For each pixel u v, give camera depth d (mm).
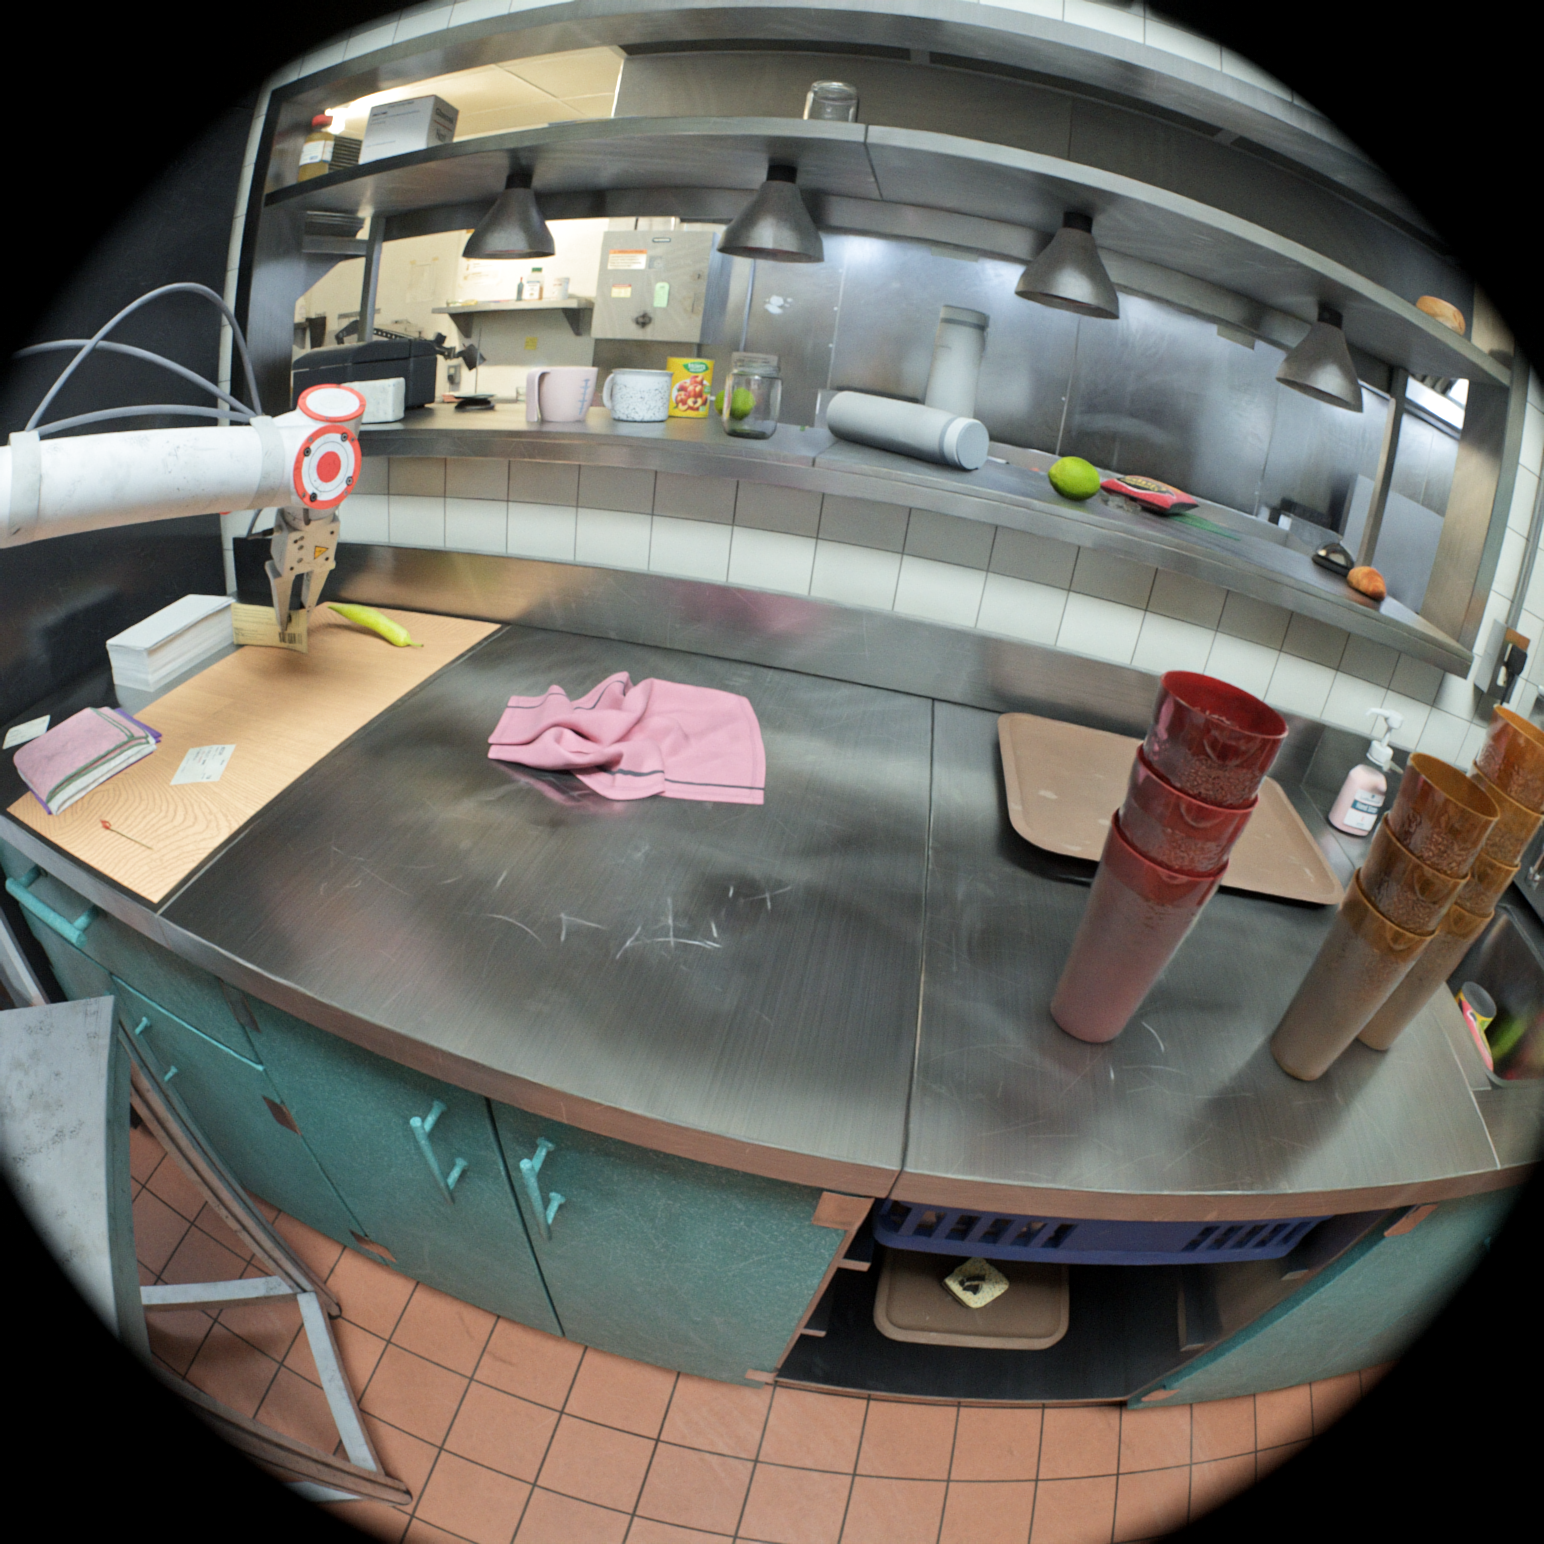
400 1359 851
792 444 941
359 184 801
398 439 920
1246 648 898
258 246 834
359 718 774
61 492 331
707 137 722
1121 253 941
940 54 1521
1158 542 810
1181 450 3369
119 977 649
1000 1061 485
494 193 1011
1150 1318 835
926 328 3368
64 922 532
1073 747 911
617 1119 431
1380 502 988
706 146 764
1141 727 946
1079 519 821
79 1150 367
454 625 1027
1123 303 3061
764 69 1738
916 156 709
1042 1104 453
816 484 866
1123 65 553
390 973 482
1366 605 780
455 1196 644
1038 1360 857
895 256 3201
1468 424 706
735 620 989
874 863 668
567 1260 666
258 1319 816
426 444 918
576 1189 568
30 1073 400
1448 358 645
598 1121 437
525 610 1037
